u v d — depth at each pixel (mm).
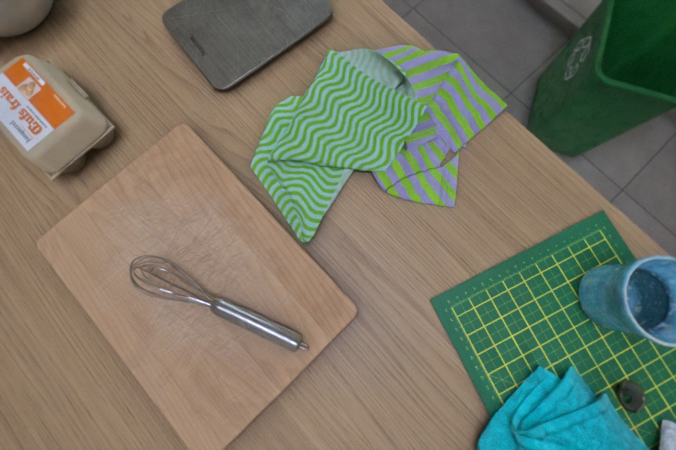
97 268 445
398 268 462
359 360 438
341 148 484
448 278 459
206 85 525
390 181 480
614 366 431
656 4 1101
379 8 552
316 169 486
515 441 392
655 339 351
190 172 472
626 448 373
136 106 519
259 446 418
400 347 441
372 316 449
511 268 458
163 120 513
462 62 502
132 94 523
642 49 1247
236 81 507
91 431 423
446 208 480
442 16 1607
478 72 1542
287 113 507
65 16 555
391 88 488
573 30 1540
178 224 456
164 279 441
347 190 487
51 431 424
